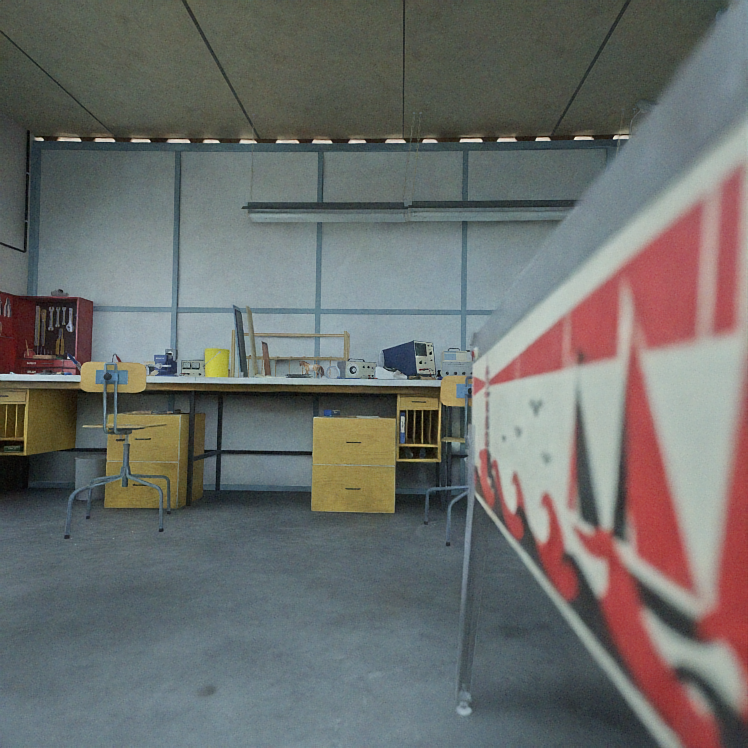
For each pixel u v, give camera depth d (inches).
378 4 113.62
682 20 118.55
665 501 14.03
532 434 27.98
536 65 133.25
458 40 124.39
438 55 129.66
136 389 114.76
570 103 149.35
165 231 172.33
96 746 45.93
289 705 51.57
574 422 21.27
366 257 169.00
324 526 121.38
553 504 24.07
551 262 24.69
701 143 12.58
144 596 78.75
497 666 59.55
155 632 67.00
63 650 62.59
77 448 167.08
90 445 170.14
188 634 66.42
